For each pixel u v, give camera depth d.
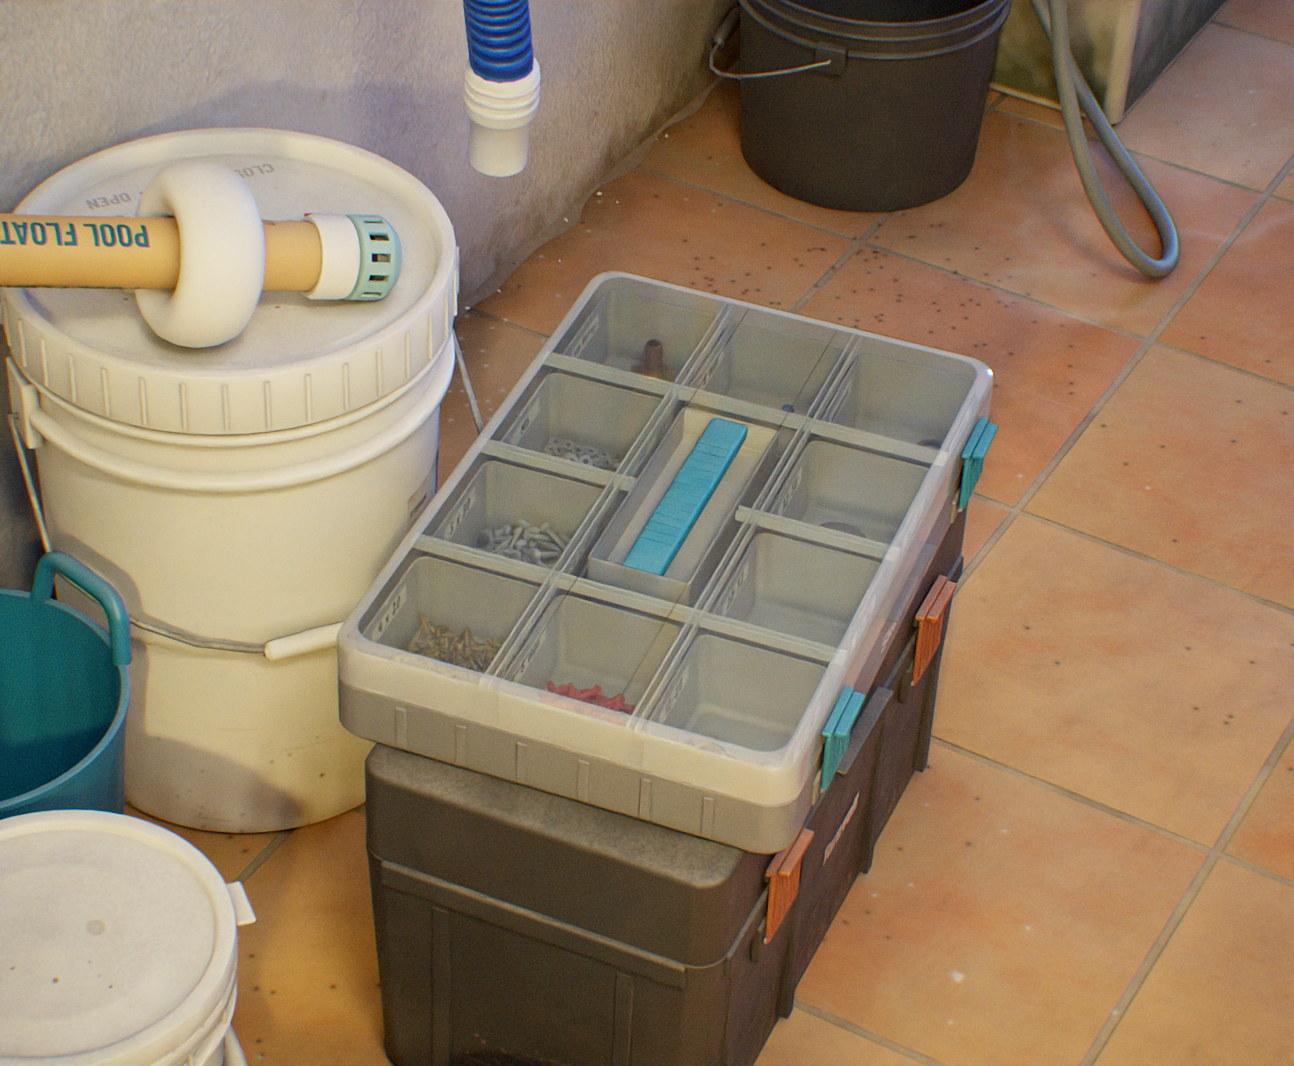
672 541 2.127
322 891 2.376
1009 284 3.089
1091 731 2.562
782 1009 2.271
